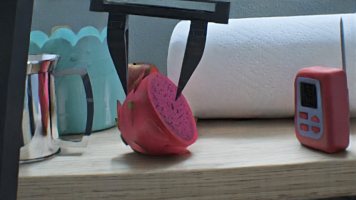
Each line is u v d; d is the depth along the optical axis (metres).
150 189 0.744
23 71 0.430
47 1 1.332
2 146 0.404
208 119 0.993
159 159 0.790
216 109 0.952
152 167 0.758
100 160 0.800
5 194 0.403
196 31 0.794
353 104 0.897
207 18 0.793
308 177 0.739
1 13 0.426
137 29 1.334
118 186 0.744
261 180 0.741
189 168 0.745
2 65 0.417
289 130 0.891
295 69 0.898
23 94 0.429
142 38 1.335
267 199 0.743
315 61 0.891
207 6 1.327
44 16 1.335
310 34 0.908
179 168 0.748
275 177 0.740
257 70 0.912
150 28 1.333
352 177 0.738
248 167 0.740
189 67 0.802
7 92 0.411
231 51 0.926
